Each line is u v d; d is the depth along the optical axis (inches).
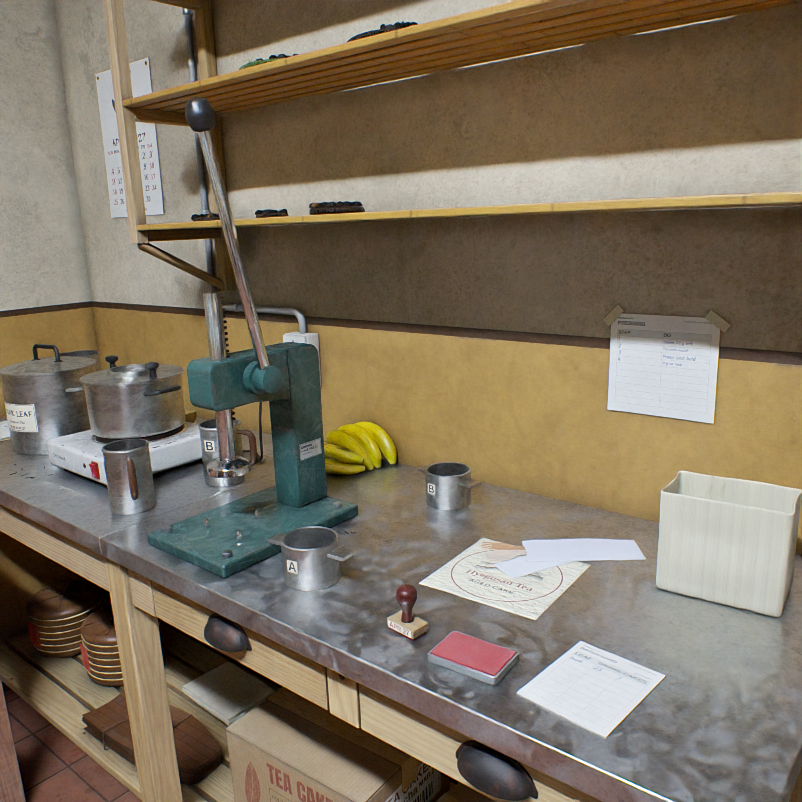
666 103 41.27
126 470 50.33
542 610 36.66
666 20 38.70
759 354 40.90
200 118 37.35
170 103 57.75
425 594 38.72
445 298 53.96
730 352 41.88
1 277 78.75
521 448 52.43
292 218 48.46
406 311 56.57
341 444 58.78
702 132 40.39
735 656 32.18
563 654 32.88
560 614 36.25
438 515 49.19
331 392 63.80
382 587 39.64
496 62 47.40
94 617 75.75
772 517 34.21
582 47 43.63
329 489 54.81
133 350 83.28
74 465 58.26
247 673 73.49
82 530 48.91
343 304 60.70
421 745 33.28
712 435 43.54
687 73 40.23
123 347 84.55
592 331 47.09
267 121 61.91
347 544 45.18
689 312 42.92
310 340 62.51
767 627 34.34
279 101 58.88
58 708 70.51
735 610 35.95
